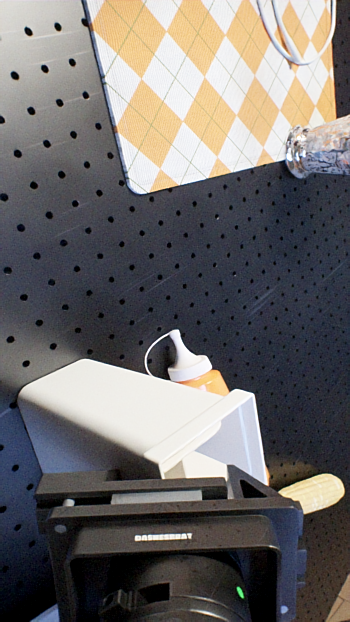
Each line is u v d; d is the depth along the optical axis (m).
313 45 0.556
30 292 0.347
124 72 0.373
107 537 0.191
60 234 0.358
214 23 0.436
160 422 0.273
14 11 0.311
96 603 0.213
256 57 0.485
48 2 0.326
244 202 0.513
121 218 0.397
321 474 0.754
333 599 0.865
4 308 0.335
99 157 0.373
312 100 0.571
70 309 0.373
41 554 0.389
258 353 0.581
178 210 0.444
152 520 0.199
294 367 0.644
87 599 0.212
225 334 0.523
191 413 0.277
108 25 0.357
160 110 0.405
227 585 0.177
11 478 0.359
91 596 0.212
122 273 0.406
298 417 0.672
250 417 0.294
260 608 0.216
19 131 0.324
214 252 0.489
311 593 0.792
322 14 0.559
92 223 0.377
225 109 0.463
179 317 0.465
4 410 0.346
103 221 0.384
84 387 0.334
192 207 0.456
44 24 0.326
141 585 0.173
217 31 0.440
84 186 0.367
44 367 0.365
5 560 0.365
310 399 0.692
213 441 0.326
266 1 0.484
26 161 0.331
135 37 0.376
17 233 0.334
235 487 0.251
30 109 0.332
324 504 0.666
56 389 0.338
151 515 0.199
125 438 0.266
